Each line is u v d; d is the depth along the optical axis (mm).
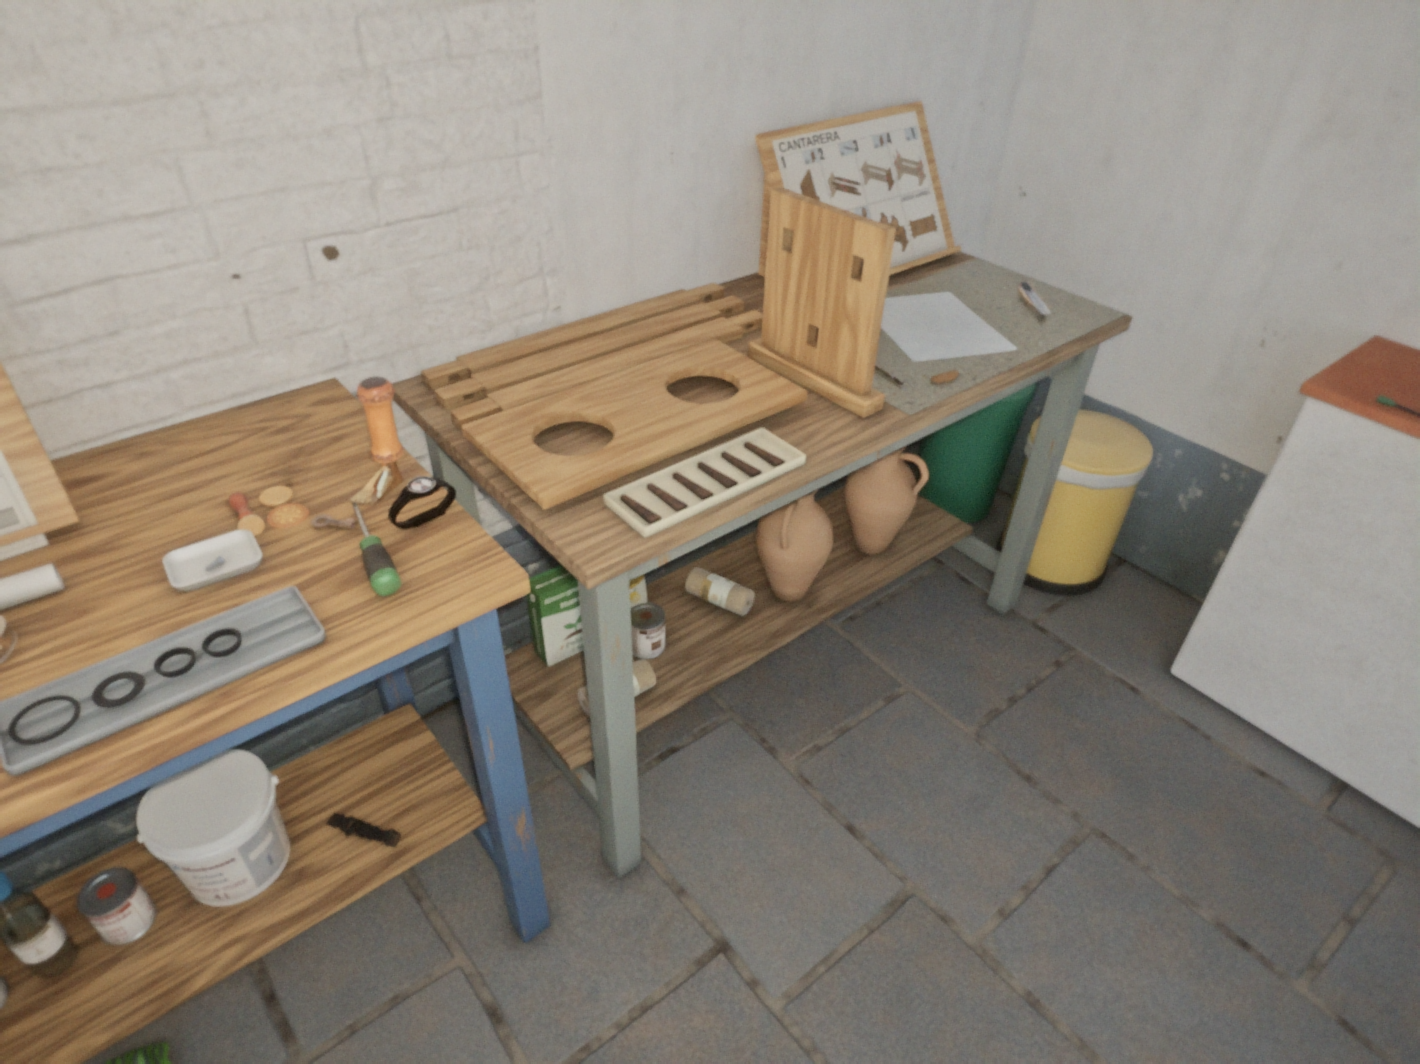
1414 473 1604
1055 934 1651
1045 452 2026
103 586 1070
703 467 1346
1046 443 2015
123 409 1307
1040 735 2015
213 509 1194
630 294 1792
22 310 1173
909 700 2088
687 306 1795
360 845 1581
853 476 2134
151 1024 1496
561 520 1258
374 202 1387
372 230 1408
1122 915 1683
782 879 1726
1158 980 1589
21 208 1115
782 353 1600
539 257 1618
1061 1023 1530
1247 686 2019
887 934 1643
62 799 858
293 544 1140
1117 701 2100
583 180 1598
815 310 1495
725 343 1696
